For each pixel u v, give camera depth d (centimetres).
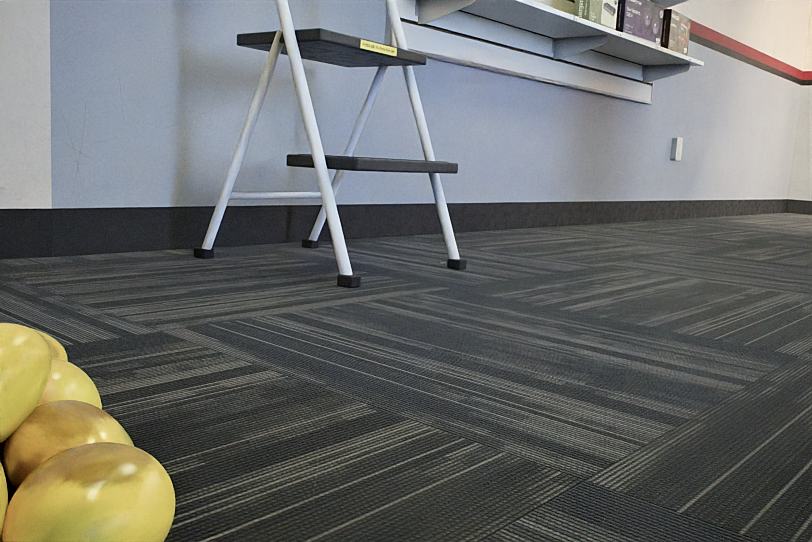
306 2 196.0
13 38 145.1
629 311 130.6
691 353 102.5
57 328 97.1
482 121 259.6
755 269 200.0
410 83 172.8
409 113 231.4
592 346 103.4
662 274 180.1
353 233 220.0
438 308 124.0
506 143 272.1
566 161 305.3
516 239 244.6
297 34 143.9
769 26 467.1
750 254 238.1
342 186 214.6
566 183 307.7
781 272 196.6
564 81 292.3
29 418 47.4
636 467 62.0
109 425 48.0
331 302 124.1
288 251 184.6
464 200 258.1
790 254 245.1
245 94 185.9
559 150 300.1
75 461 40.4
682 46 325.9
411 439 65.6
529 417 72.9
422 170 155.7
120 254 164.5
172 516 43.2
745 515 54.3
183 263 156.7
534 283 155.7
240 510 50.9
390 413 71.9
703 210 424.5
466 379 84.5
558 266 184.2
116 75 160.8
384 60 164.7
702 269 193.8
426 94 236.1
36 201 152.1
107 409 68.7
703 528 51.9
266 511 51.0
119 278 135.4
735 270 195.5
